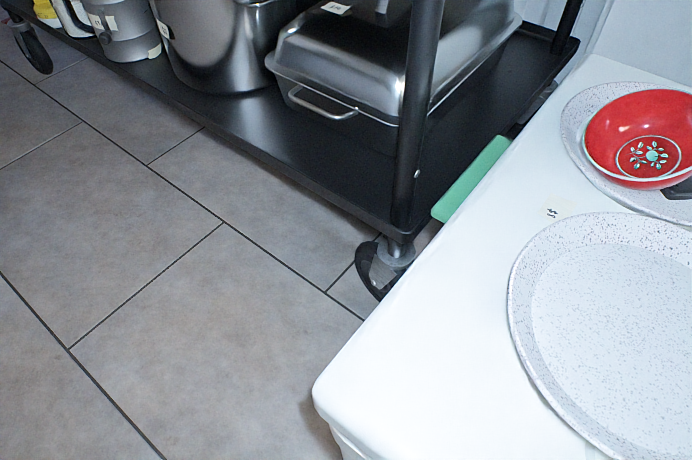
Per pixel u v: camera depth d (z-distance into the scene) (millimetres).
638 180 350
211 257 800
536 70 774
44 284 767
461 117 693
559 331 308
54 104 1093
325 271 779
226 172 935
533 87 742
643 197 385
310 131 676
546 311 318
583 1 799
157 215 863
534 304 322
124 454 598
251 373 668
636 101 396
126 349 692
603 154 409
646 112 399
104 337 705
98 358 683
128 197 893
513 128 964
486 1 656
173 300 746
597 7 801
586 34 842
